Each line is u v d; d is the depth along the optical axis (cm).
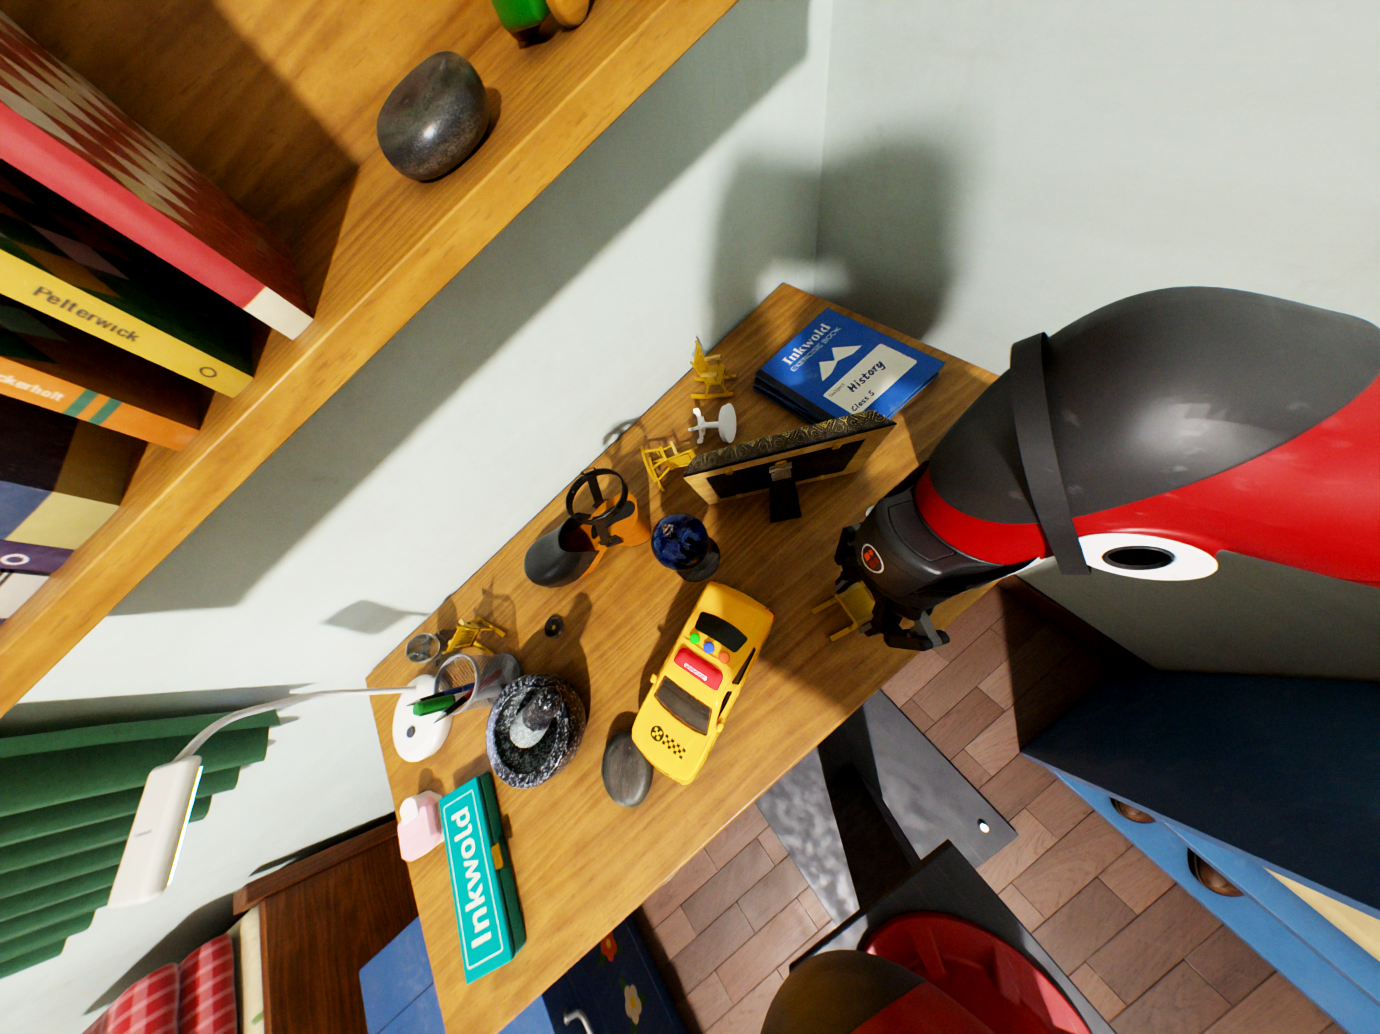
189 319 20.0
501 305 42.3
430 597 67.6
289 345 20.6
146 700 47.9
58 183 13.9
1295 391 10.9
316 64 24.8
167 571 39.7
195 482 20.2
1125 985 71.3
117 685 44.4
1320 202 28.8
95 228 19.2
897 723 95.9
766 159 50.2
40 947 52.8
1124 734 69.6
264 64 23.7
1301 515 12.2
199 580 42.2
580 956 42.6
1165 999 69.3
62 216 18.0
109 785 43.1
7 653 20.1
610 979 84.6
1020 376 15.0
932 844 86.1
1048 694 88.8
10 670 20.7
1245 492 12.4
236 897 91.2
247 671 54.3
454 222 19.5
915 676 98.9
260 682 57.0
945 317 58.6
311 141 26.7
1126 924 73.7
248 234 22.6
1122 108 32.6
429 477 51.2
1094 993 72.2
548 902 45.6
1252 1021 65.5
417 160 19.6
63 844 45.1
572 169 37.8
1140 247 37.6
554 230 40.5
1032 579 88.4
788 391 55.5
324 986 90.4
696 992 92.5
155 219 15.6
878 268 61.4
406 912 112.2
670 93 38.6
